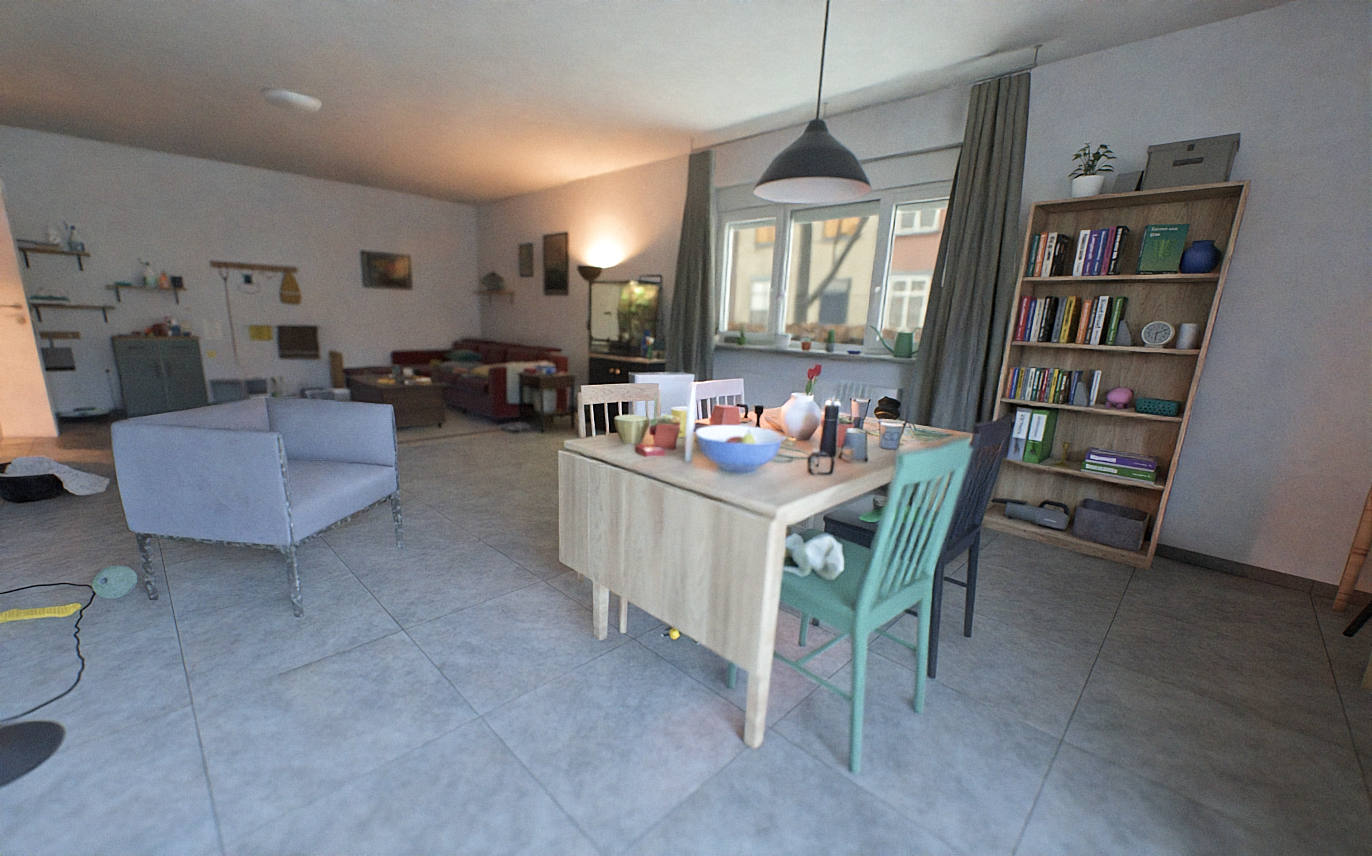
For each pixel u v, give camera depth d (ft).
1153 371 9.342
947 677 6.150
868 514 6.829
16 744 4.708
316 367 22.094
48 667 5.799
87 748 4.779
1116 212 9.400
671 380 10.445
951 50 9.524
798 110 12.478
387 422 8.397
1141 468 9.059
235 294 19.886
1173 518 9.506
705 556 4.618
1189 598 8.190
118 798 4.312
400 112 13.494
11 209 15.974
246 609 7.023
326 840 4.032
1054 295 10.174
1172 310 9.071
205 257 19.126
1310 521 8.387
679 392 10.557
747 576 4.317
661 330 17.778
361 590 7.591
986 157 9.893
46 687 5.503
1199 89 8.593
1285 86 7.982
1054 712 5.648
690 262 15.290
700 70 10.631
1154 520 9.599
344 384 21.694
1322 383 8.117
